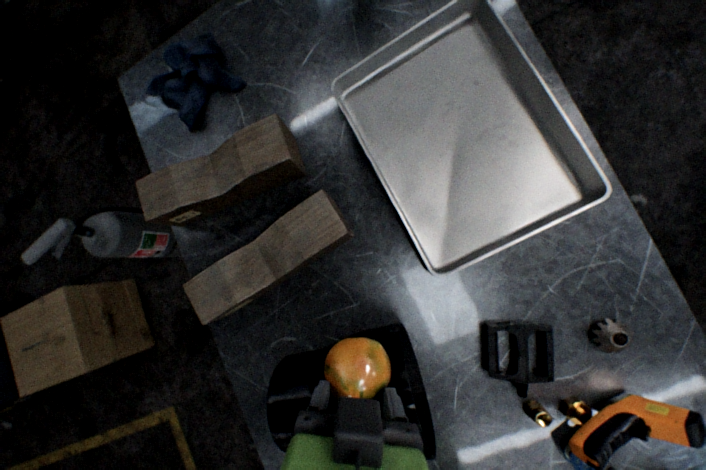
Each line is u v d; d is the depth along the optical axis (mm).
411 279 447
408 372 436
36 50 1836
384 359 251
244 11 520
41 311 1234
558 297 402
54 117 1787
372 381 234
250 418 508
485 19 411
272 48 506
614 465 383
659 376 373
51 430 1765
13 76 1884
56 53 1792
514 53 394
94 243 901
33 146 1827
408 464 146
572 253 398
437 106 440
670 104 1065
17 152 1862
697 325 364
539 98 392
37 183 1814
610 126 1109
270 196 504
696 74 1047
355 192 469
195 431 1520
